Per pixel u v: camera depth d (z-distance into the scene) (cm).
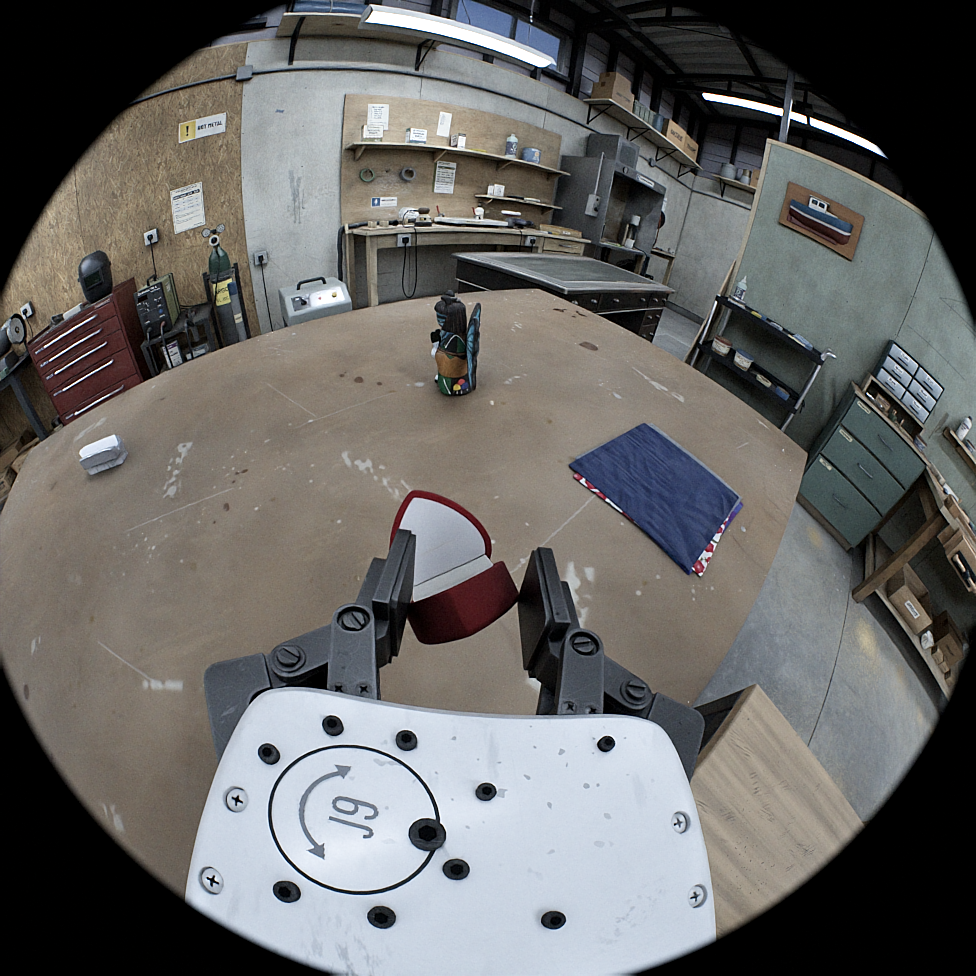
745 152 229.8
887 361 91.7
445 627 11.1
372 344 56.9
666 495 36.2
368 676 7.1
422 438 39.5
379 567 11.4
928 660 56.0
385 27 61.3
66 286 72.6
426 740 5.3
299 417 40.4
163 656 17.5
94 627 16.1
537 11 89.8
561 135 200.6
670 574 29.3
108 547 22.3
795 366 160.4
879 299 87.5
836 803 8.4
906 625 76.3
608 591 27.8
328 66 85.0
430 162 176.9
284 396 43.6
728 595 27.7
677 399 55.0
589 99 171.7
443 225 191.4
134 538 24.1
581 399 49.7
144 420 37.7
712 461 43.1
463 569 15.4
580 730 5.8
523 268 142.3
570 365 57.8
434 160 175.1
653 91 187.5
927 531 65.4
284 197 143.4
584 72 156.1
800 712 74.1
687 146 233.8
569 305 87.8
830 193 79.3
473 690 21.2
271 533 28.1
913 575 85.7
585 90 174.2
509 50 91.0
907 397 85.7
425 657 22.6
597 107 185.2
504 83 144.2
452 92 138.1
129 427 36.2
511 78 141.8
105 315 86.2
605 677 8.5
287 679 6.9
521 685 21.7
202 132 76.8
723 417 53.6
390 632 9.8
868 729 56.5
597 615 26.1
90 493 26.2
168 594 21.4
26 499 21.2
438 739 5.3
